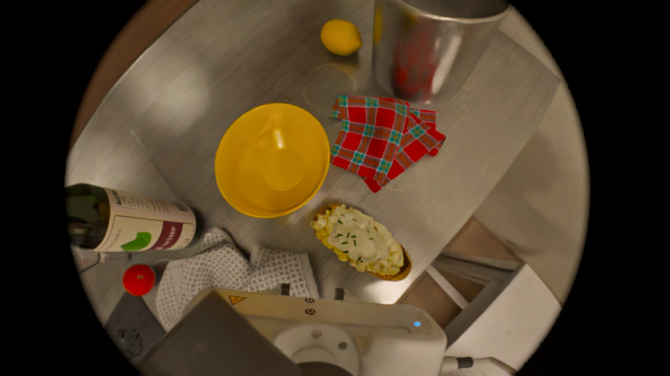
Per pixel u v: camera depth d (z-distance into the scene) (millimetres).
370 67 395
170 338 54
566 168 499
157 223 277
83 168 408
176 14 366
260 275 313
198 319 63
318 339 137
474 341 292
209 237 357
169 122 434
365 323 167
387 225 338
